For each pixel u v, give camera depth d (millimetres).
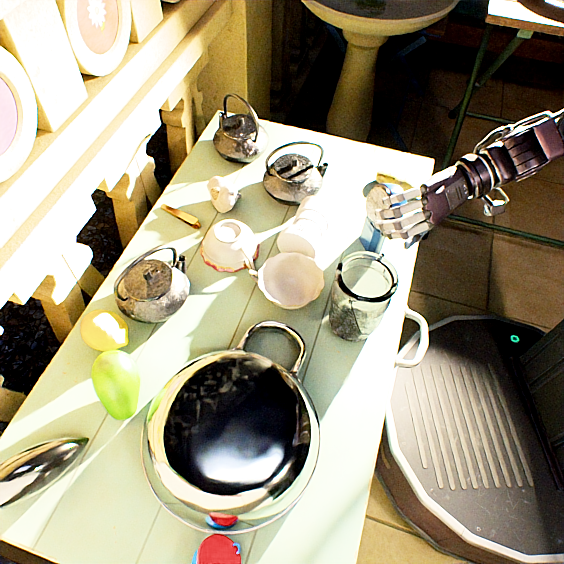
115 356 615
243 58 1124
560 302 1412
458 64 2165
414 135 1857
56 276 760
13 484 537
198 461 557
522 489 872
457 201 650
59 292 780
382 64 1555
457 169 651
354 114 1425
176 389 610
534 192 1686
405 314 759
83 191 692
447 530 866
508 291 1431
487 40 1405
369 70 1326
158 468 561
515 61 2193
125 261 802
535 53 1757
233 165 949
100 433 633
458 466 891
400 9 1220
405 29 1077
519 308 1396
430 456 902
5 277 585
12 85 557
